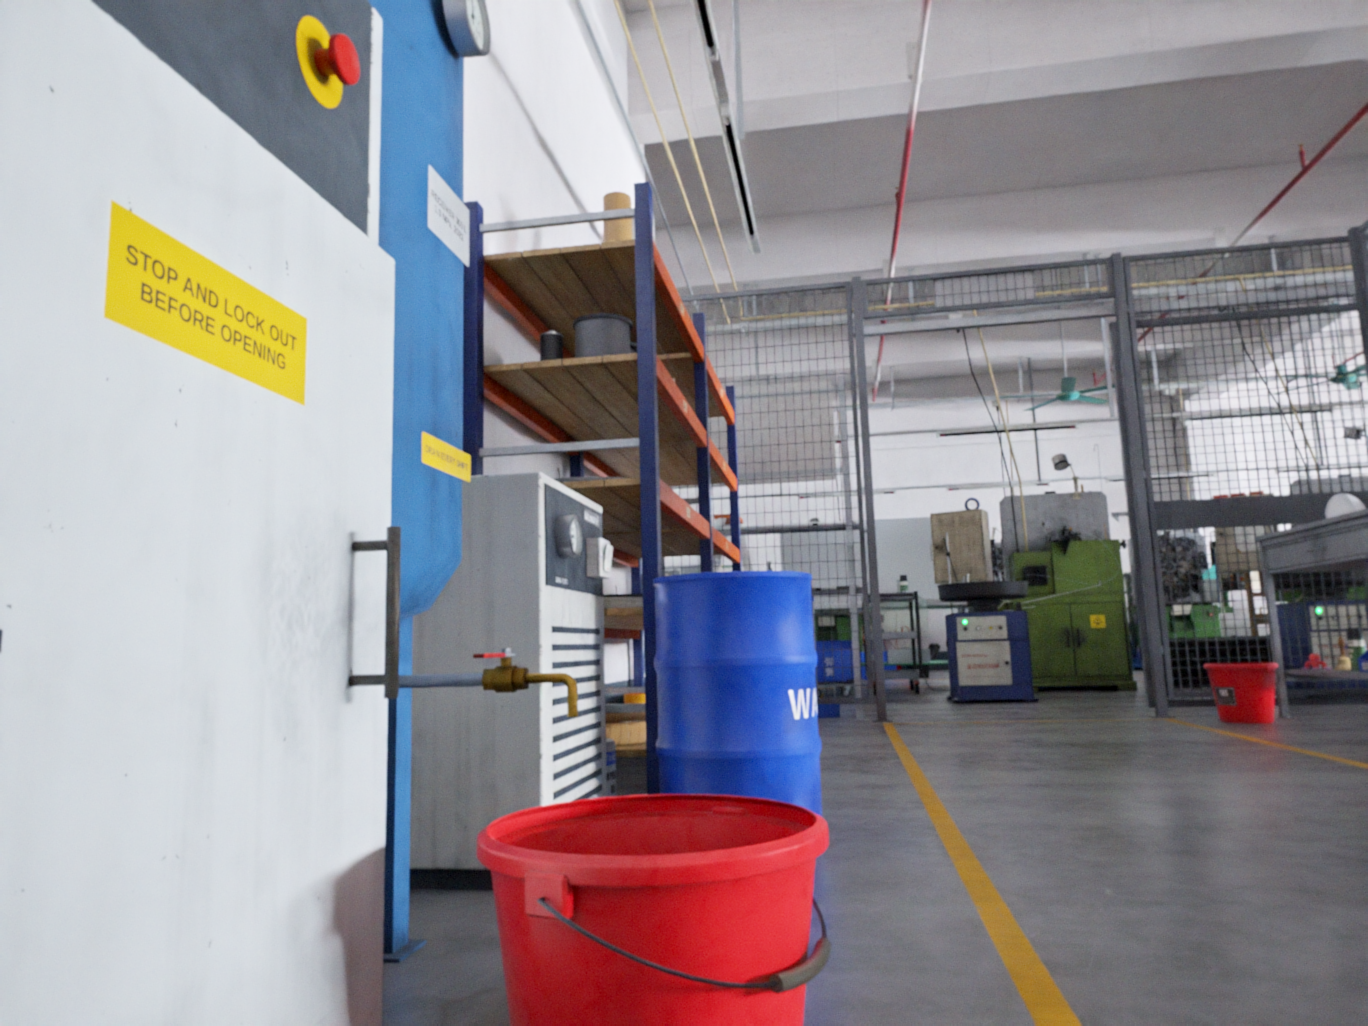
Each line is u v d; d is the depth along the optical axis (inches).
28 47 18.98
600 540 82.26
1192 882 64.90
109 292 20.75
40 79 19.23
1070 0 221.55
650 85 236.88
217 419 24.21
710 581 83.06
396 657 29.85
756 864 28.10
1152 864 70.30
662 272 124.25
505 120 142.57
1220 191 330.94
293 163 29.79
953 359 463.84
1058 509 310.85
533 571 70.24
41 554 18.64
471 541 71.40
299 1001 26.42
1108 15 219.51
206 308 23.97
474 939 56.62
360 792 30.30
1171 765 122.92
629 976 27.53
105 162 20.86
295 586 27.28
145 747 21.13
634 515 140.29
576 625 78.69
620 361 116.84
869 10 229.74
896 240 305.81
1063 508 310.63
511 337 140.05
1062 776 115.94
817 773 84.88
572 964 28.02
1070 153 317.36
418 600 49.90
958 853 75.72
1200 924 55.50
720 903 27.95
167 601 22.06
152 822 21.22
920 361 466.41
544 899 27.64
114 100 21.23
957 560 313.76
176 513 22.52
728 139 158.51
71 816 19.03
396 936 54.08
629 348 122.58
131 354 21.33
